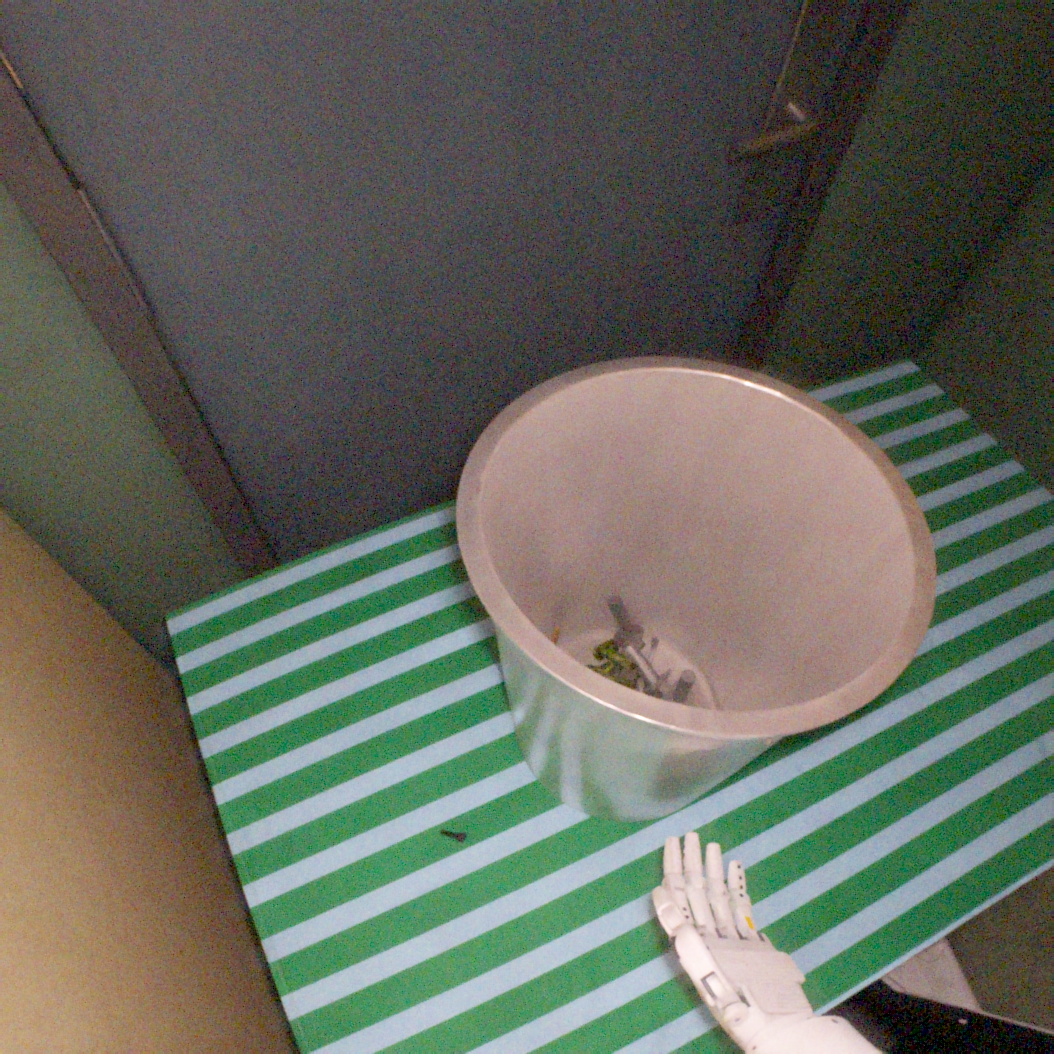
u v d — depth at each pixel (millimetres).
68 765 661
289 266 632
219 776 673
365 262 662
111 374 656
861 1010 807
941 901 615
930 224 971
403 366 806
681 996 588
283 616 746
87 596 900
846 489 423
